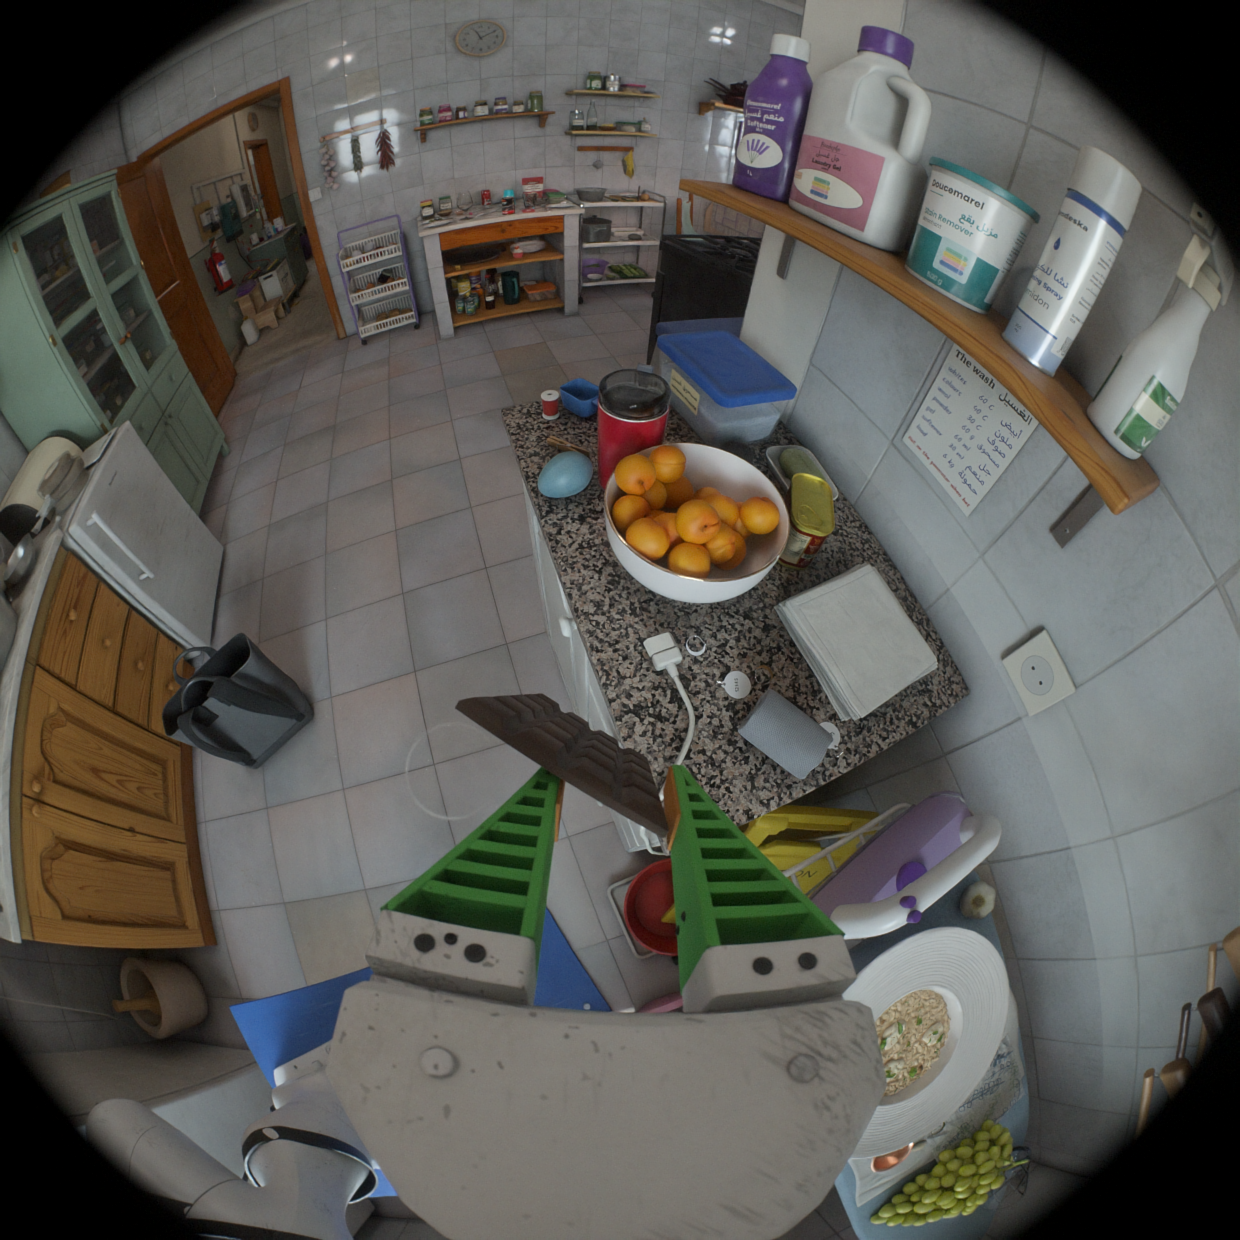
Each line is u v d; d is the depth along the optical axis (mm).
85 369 725
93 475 756
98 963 539
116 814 692
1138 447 163
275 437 2021
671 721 484
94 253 507
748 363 640
